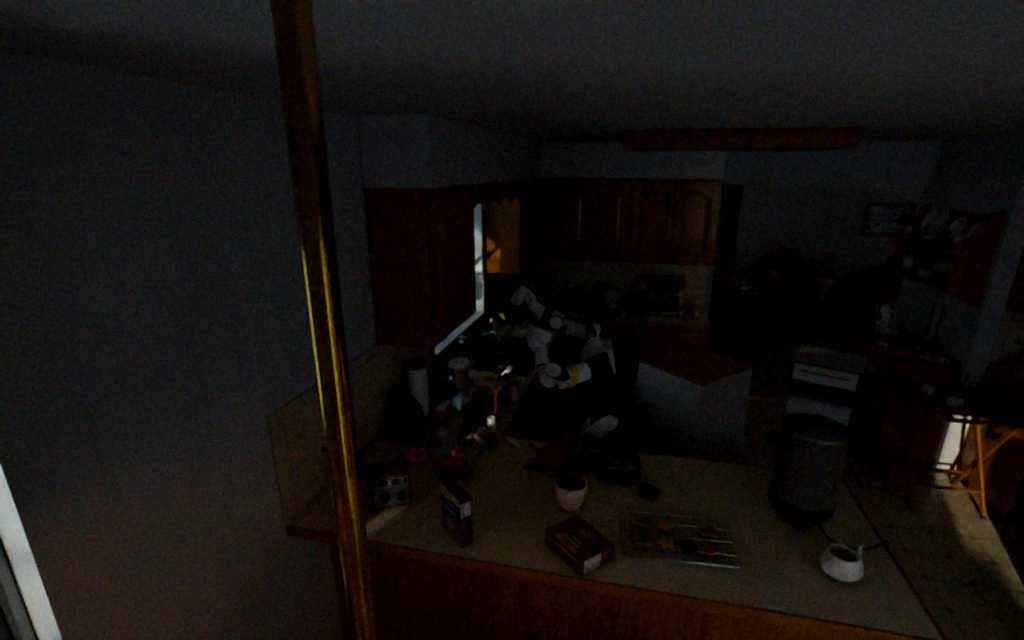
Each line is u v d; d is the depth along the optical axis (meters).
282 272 1.856
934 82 1.393
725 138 3.016
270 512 1.883
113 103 1.219
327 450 0.218
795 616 1.570
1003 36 0.915
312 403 2.080
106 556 1.284
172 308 1.418
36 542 1.128
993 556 3.090
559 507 2.090
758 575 1.731
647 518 1.981
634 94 1.636
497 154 3.255
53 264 1.119
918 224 4.350
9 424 1.062
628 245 4.759
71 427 1.180
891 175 4.357
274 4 0.166
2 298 1.034
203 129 1.473
